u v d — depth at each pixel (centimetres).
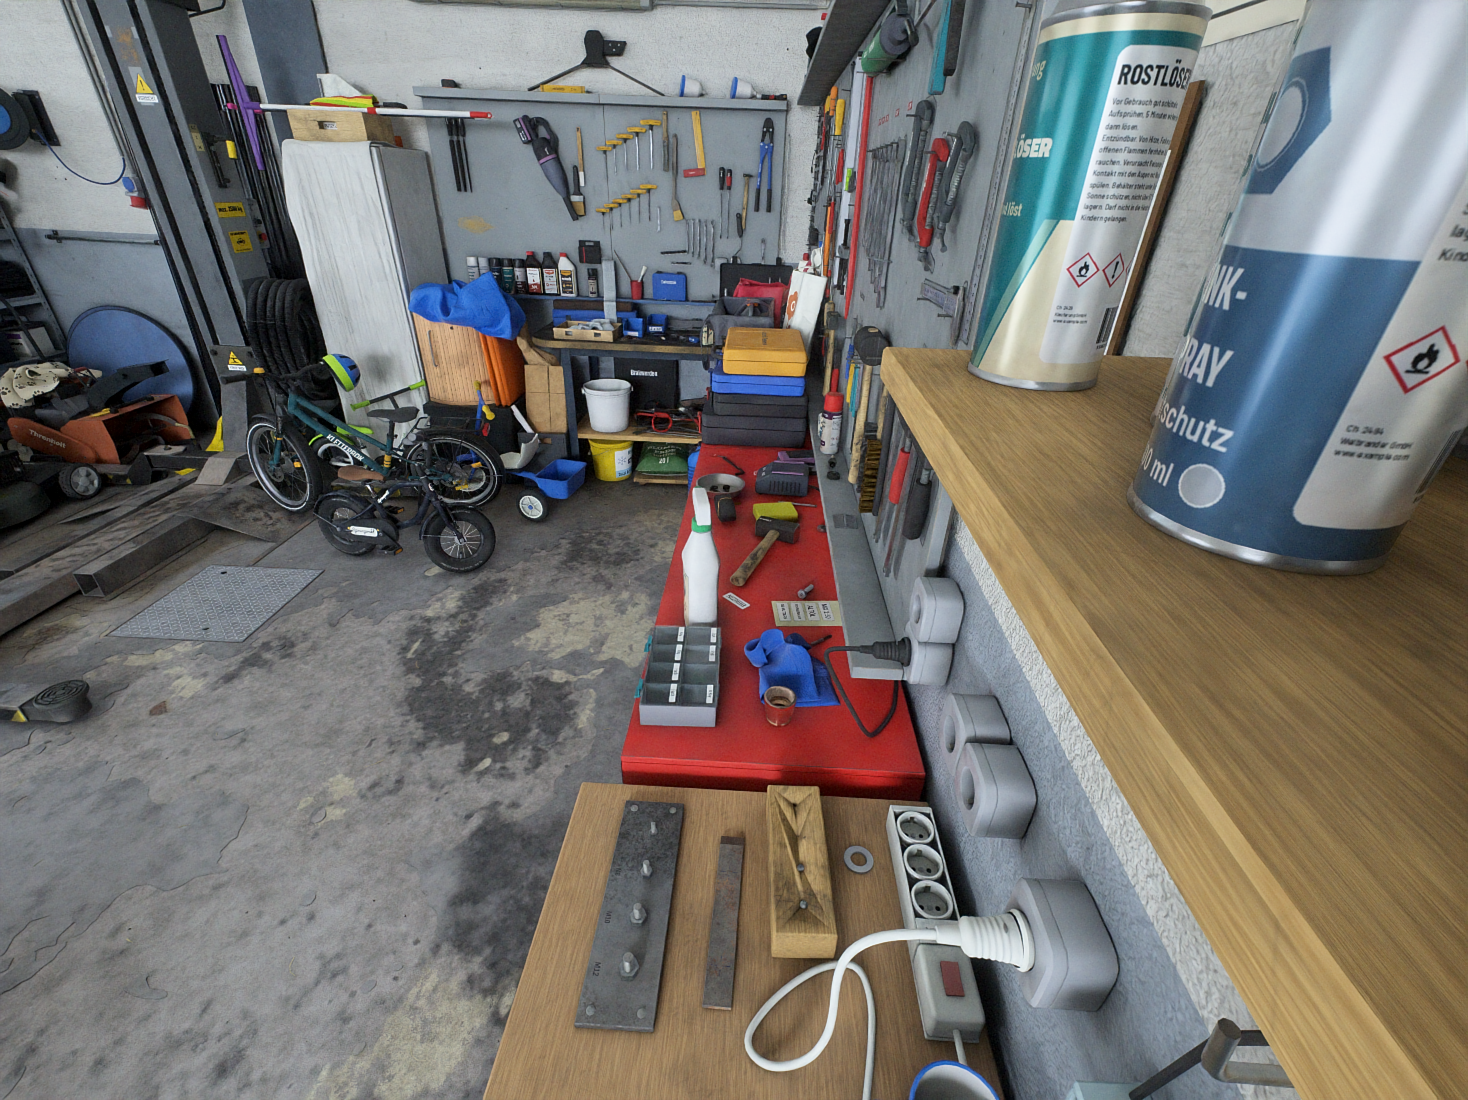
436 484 380.3
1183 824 11.3
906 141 118.7
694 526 110.8
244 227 351.9
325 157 322.8
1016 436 26.4
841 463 174.0
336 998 148.9
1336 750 11.9
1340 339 15.1
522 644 261.7
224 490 346.5
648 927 73.8
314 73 352.5
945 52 81.1
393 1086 135.1
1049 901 49.8
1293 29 35.4
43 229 403.6
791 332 213.6
